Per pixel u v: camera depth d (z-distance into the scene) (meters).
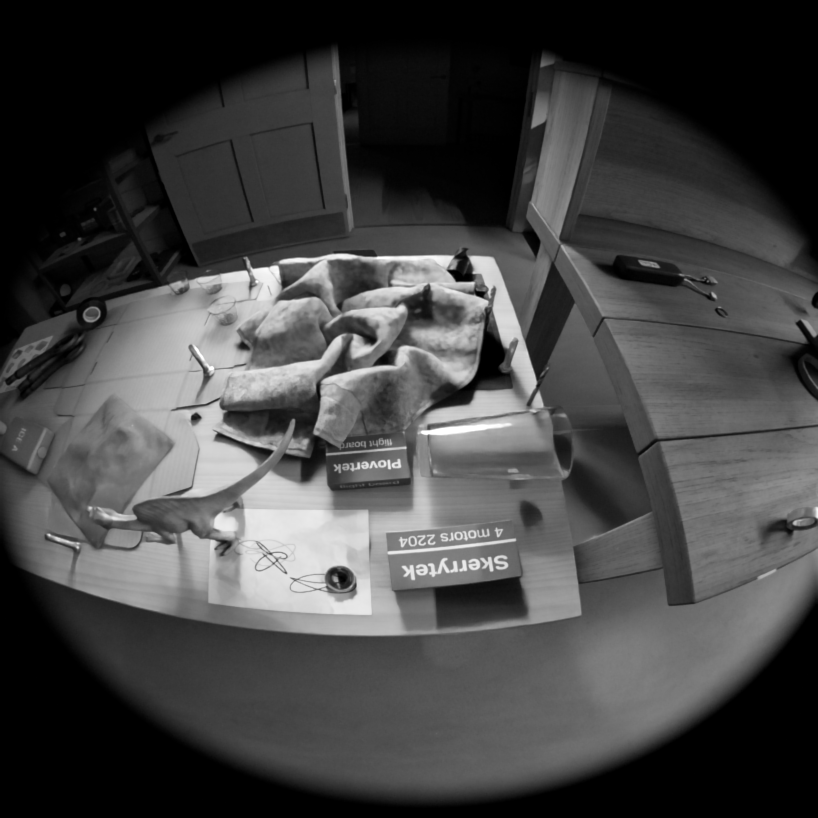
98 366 0.508
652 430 0.300
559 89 0.299
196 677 0.810
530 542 0.383
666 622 0.929
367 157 2.904
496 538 0.355
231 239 1.770
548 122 0.371
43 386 0.491
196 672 0.821
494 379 0.493
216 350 0.517
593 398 1.392
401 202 2.243
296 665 0.879
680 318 0.382
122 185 1.318
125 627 0.864
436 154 2.957
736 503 0.258
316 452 0.436
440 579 0.333
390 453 0.411
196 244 1.719
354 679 0.867
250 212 1.653
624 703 0.781
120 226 1.289
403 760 0.705
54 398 0.476
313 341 0.474
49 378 0.498
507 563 0.341
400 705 0.823
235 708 0.767
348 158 2.906
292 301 0.479
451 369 0.491
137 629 0.870
